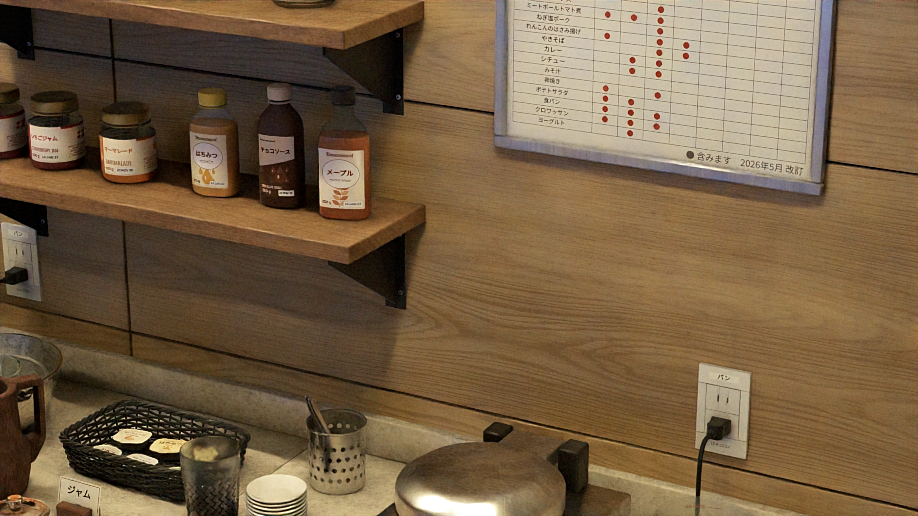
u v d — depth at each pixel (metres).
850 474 2.353
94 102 2.772
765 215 2.303
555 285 2.480
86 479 2.625
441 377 2.615
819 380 2.334
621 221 2.403
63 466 2.663
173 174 2.667
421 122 2.505
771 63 2.234
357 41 2.312
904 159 2.195
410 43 2.476
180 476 2.528
